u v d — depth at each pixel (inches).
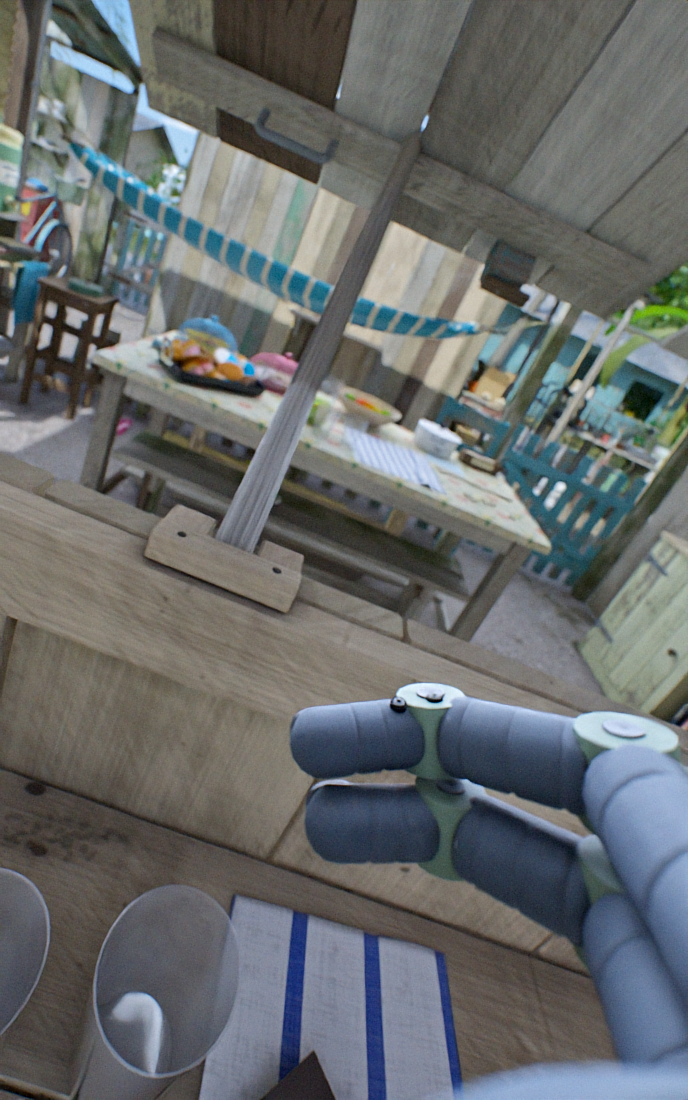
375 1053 13.98
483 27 21.49
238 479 79.88
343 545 74.66
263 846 17.34
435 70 23.73
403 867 17.21
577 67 21.57
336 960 15.45
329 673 12.64
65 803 16.38
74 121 213.01
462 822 3.77
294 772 15.85
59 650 14.75
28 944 13.19
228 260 110.05
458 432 186.84
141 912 14.71
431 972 16.21
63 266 234.93
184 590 12.05
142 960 13.81
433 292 163.58
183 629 12.49
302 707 13.13
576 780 3.37
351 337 161.64
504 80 23.05
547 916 3.31
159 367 70.20
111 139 214.03
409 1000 15.32
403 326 116.23
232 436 70.36
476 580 126.61
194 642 12.61
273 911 15.92
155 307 171.31
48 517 12.11
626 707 14.97
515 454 129.67
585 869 3.26
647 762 3.00
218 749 15.74
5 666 15.68
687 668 87.45
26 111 109.82
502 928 18.03
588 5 19.61
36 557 12.04
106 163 111.13
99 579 12.13
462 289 162.55
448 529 73.03
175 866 16.08
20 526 11.75
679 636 91.53
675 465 125.45
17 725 16.08
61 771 16.74
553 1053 15.77
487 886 3.58
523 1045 15.64
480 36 21.82
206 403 66.45
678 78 20.69
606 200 26.52
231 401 69.60
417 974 15.99
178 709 15.23
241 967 14.39
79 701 15.45
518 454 129.61
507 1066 15.02
